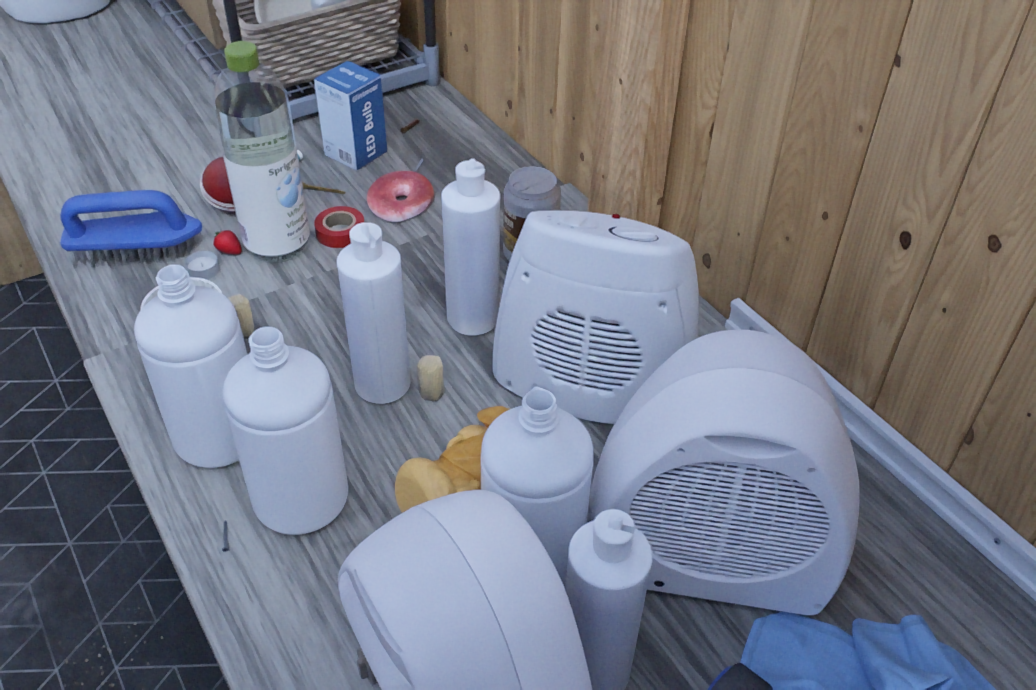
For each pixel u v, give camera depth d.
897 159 0.880
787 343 0.809
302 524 0.930
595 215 0.992
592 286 0.937
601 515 0.713
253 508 0.946
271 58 1.445
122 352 1.126
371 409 1.070
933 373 0.936
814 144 0.959
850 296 0.994
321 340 1.145
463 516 0.668
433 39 1.536
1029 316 0.821
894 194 0.897
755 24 0.967
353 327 1.002
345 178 1.398
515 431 0.797
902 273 0.924
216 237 1.255
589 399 1.035
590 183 1.249
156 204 1.212
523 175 1.188
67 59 1.631
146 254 1.270
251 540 0.946
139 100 1.541
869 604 0.906
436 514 0.673
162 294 0.886
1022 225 0.796
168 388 0.918
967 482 0.950
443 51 1.576
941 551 0.949
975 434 0.919
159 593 1.929
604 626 0.744
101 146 1.447
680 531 0.903
